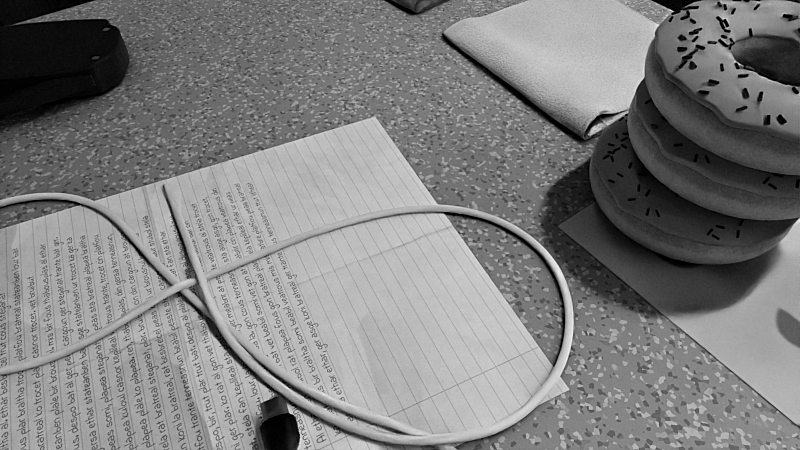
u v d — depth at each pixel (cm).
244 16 46.4
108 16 46.5
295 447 22.6
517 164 34.7
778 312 27.7
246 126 37.2
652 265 29.6
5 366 25.5
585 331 27.1
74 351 26.2
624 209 28.8
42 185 33.7
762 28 25.9
